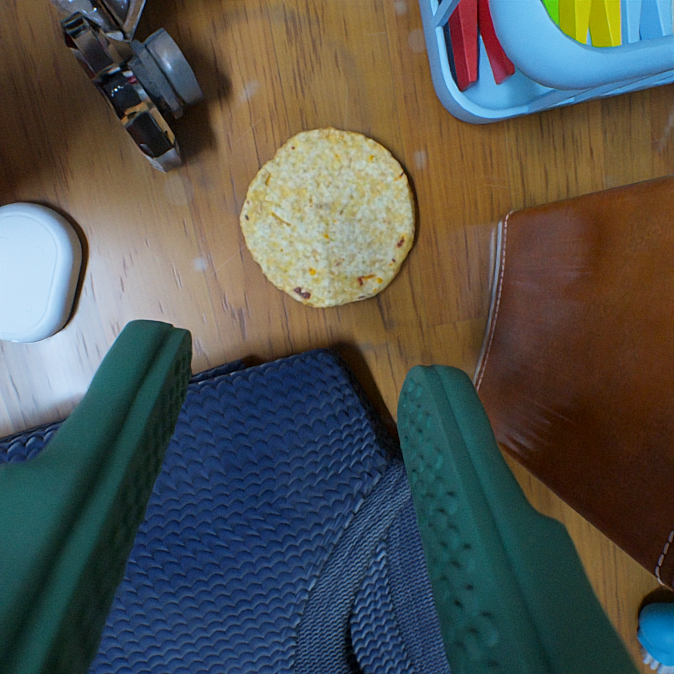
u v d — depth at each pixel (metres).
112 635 0.161
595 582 0.232
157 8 0.161
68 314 0.173
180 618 0.166
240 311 0.184
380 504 0.190
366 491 0.184
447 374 0.084
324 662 0.190
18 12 0.156
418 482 0.078
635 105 0.190
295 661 0.184
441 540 0.066
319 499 0.173
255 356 0.188
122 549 0.054
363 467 0.182
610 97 0.188
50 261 0.163
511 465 0.213
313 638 0.186
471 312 0.197
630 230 0.119
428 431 0.077
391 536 0.203
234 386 0.159
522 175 0.189
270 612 0.176
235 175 0.175
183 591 0.164
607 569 0.231
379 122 0.178
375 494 0.187
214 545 0.164
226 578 0.167
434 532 0.068
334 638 0.191
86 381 0.181
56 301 0.166
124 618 0.161
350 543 0.184
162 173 0.171
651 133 0.193
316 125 0.175
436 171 0.184
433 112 0.180
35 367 0.177
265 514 0.167
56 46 0.159
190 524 0.161
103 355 0.180
